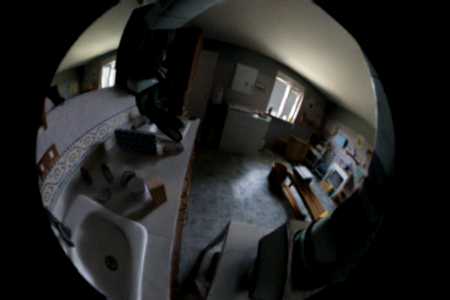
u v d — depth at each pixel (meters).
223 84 2.107
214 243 0.612
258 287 0.132
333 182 1.933
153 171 0.453
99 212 0.195
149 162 0.490
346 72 0.423
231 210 1.281
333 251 0.063
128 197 0.311
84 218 0.137
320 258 0.078
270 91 2.171
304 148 2.628
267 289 0.103
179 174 0.481
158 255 0.195
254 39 1.127
